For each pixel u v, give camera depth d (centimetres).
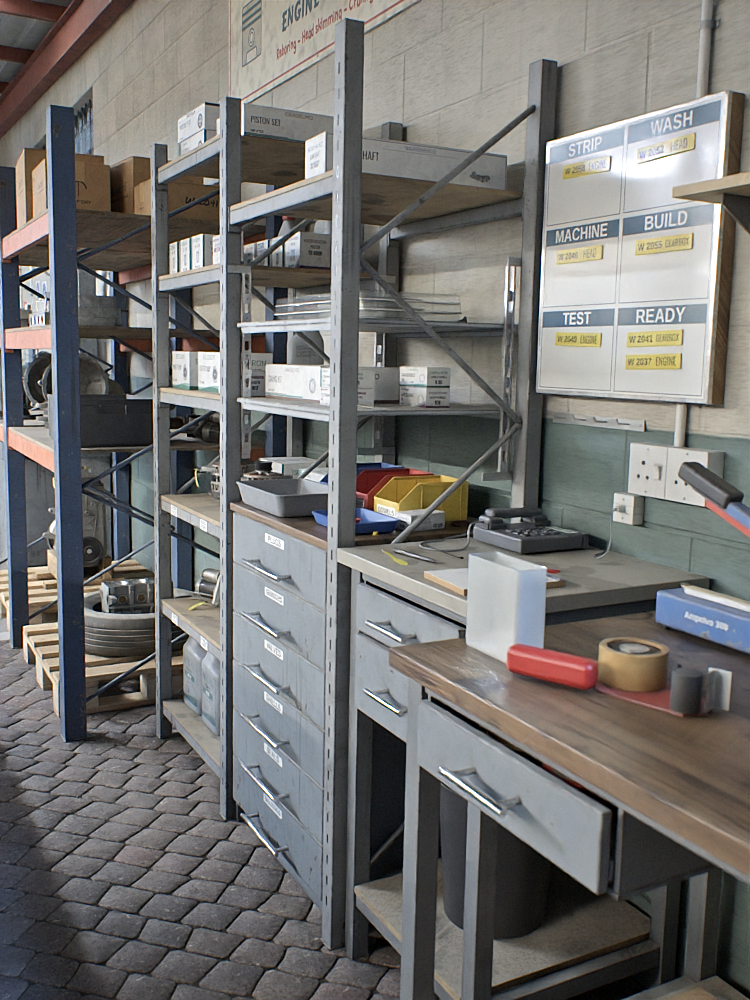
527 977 185.7
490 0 242.9
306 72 338.6
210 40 422.1
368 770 213.3
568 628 160.2
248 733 265.4
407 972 153.5
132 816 283.6
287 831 243.9
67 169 312.1
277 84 357.7
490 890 172.9
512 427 229.3
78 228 365.3
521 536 206.3
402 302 210.4
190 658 328.0
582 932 199.6
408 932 152.6
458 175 226.7
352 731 212.4
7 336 416.2
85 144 679.6
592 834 109.8
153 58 497.5
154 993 205.4
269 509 249.7
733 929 188.2
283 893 245.0
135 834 273.9
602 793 111.5
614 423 210.1
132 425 347.8
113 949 220.3
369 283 294.0
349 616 212.3
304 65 336.6
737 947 187.6
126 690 390.4
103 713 364.1
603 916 205.5
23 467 432.3
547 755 114.4
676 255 186.7
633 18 200.2
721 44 180.7
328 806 218.8
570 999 206.5
